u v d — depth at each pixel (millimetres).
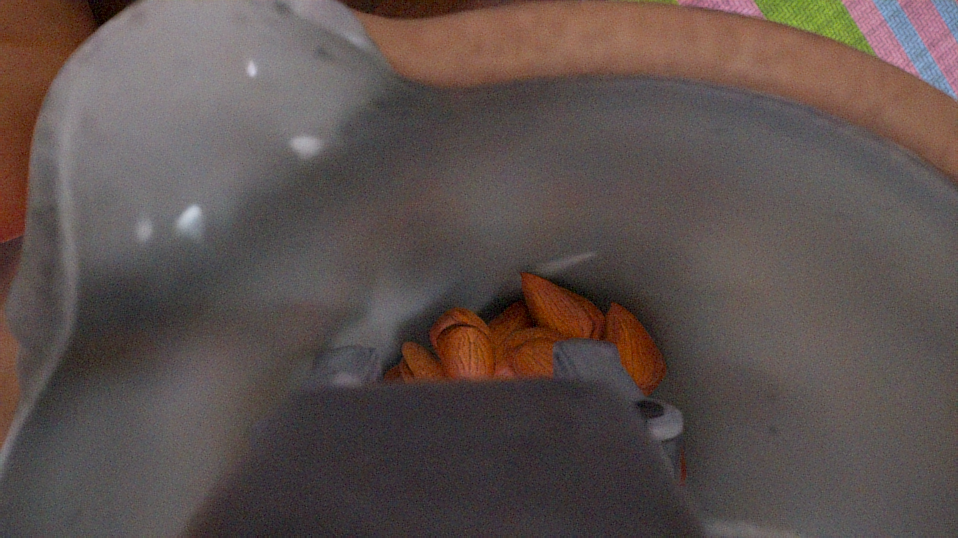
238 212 104
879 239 112
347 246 126
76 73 86
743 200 120
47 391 89
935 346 121
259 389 142
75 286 87
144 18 87
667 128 104
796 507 165
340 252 127
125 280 95
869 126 88
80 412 99
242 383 136
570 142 111
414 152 106
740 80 87
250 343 130
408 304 166
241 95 94
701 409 182
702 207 128
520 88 88
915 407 132
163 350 109
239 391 136
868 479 148
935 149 89
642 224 141
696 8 86
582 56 85
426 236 139
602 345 138
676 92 91
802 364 151
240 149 98
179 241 100
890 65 88
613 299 175
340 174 107
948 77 190
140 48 88
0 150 125
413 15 183
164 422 120
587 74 86
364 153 104
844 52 86
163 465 124
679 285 159
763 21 86
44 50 130
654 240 146
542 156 115
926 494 136
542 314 163
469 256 156
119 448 112
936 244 105
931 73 190
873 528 148
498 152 111
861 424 145
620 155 115
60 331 86
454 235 143
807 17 186
